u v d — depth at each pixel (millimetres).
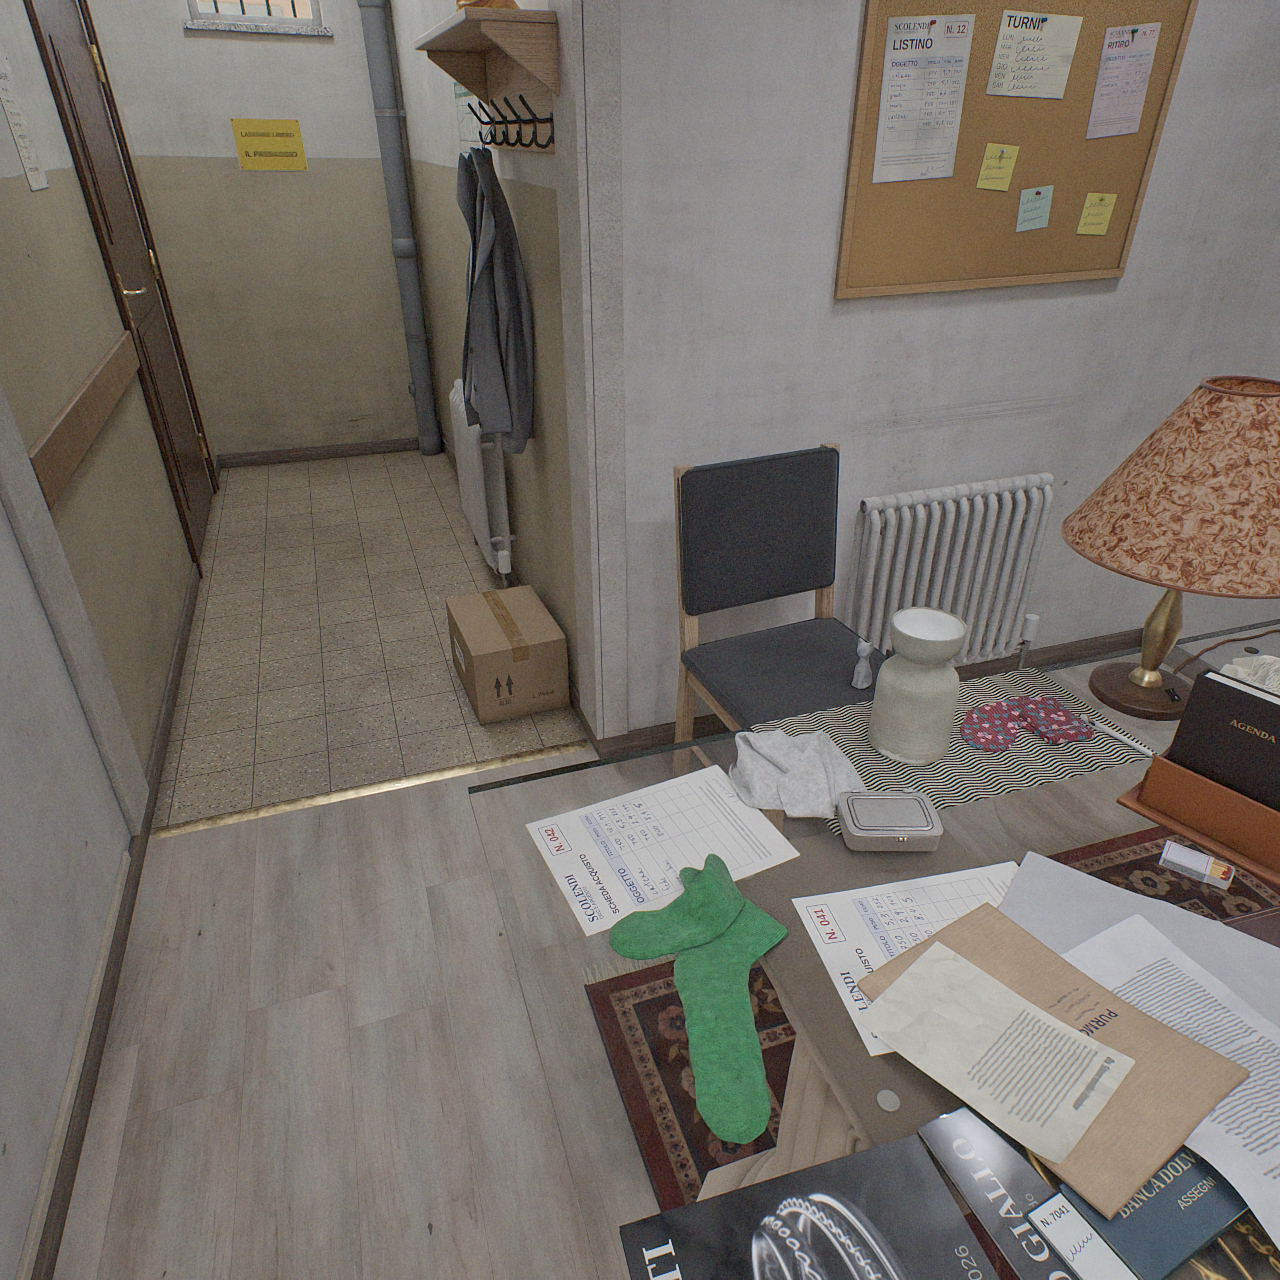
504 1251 1441
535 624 2743
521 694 2705
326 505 4332
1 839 1499
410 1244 1452
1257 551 1175
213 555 3813
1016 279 2254
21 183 2290
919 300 2210
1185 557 1198
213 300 4445
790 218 2008
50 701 1814
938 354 2300
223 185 4245
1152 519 1227
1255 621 2699
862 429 2331
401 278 4557
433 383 4966
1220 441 1186
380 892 2109
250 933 2007
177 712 2775
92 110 3315
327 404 4838
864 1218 753
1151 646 1396
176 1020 1815
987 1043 892
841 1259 727
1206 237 2403
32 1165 1435
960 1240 740
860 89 1913
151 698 2583
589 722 2566
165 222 4240
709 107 1846
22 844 1575
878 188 2032
